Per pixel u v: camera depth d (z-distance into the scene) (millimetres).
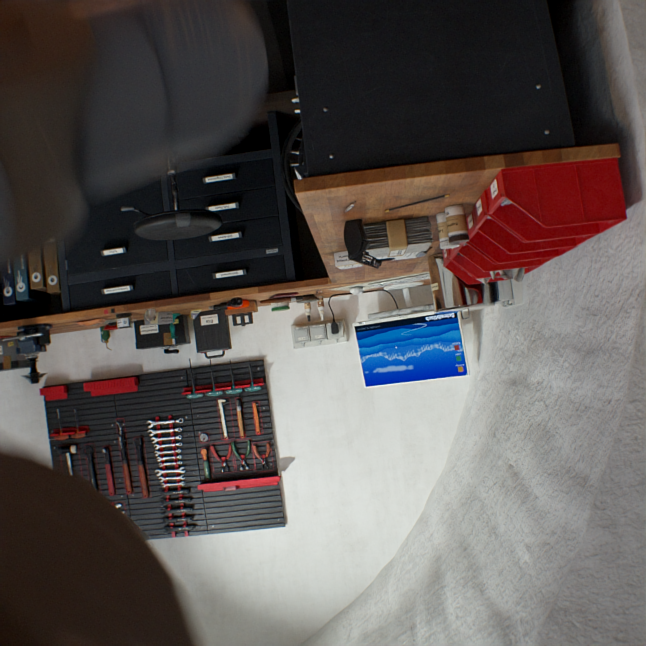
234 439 4153
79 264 3560
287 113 3630
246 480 4063
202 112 69
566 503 1829
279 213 3542
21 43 56
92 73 60
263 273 3533
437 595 2768
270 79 3145
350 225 1997
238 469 4145
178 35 65
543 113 1627
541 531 1970
